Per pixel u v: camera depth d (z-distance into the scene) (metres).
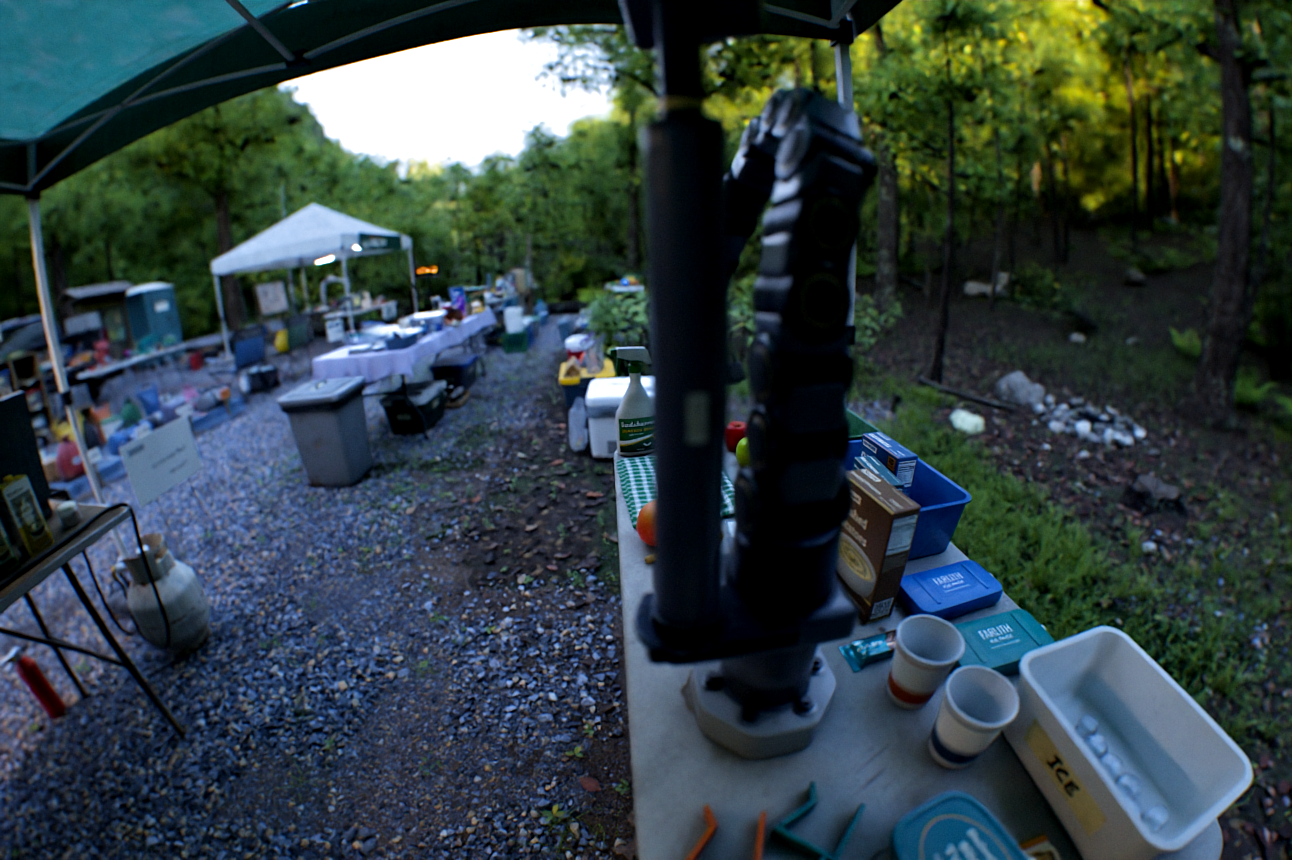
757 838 0.311
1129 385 3.588
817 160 0.297
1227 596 1.027
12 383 2.921
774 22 1.012
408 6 0.934
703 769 0.401
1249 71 1.542
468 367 4.631
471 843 0.821
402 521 2.287
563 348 6.624
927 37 3.236
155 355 5.176
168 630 1.057
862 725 0.424
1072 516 1.851
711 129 0.243
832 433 0.349
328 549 2.002
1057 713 0.287
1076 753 0.253
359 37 0.894
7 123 0.659
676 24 0.228
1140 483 1.824
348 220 8.191
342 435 2.556
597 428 2.886
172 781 0.755
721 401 0.298
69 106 0.805
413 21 0.952
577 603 1.703
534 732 1.155
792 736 0.394
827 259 0.311
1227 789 0.146
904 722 0.416
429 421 3.580
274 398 4.897
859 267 13.714
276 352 5.799
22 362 3.191
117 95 0.865
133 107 0.896
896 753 0.381
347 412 2.610
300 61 0.880
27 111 0.704
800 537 0.364
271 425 3.901
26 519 0.594
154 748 0.830
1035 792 0.288
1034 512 1.918
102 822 0.548
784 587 0.368
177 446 1.734
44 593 1.289
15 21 0.411
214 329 26.354
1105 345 4.868
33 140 0.778
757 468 0.377
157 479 1.585
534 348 6.694
